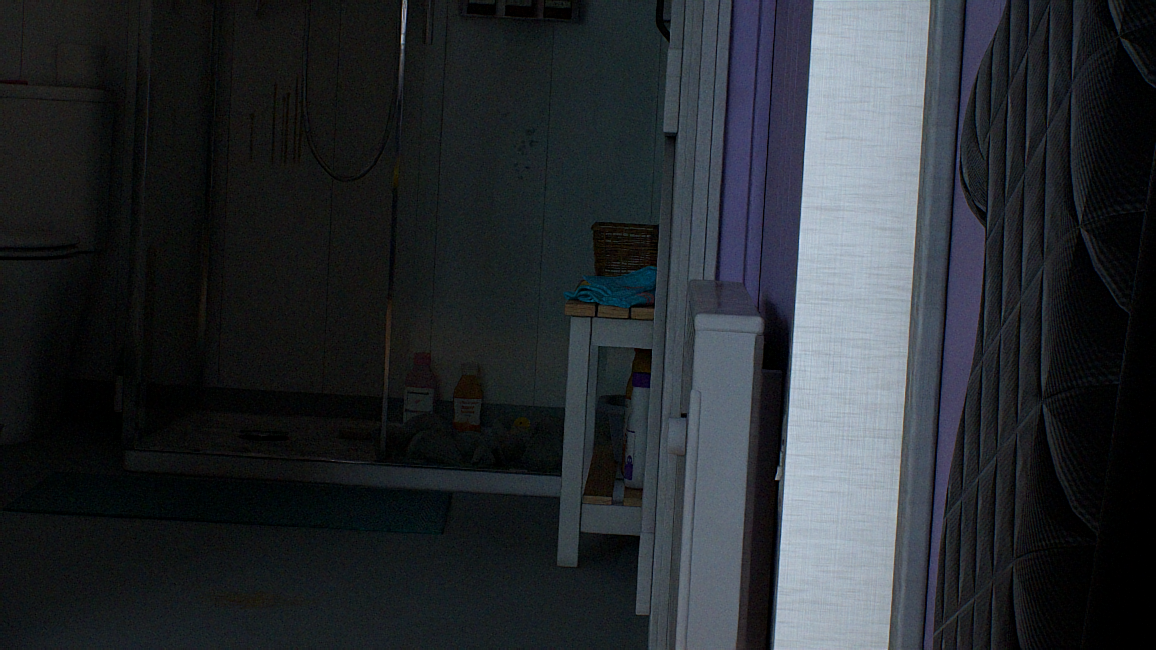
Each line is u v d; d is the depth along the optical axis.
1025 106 0.445
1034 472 0.411
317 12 5.762
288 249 5.805
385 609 3.742
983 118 0.503
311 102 5.777
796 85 2.451
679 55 3.198
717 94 3.042
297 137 5.785
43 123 5.619
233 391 5.832
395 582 3.972
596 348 4.893
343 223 5.795
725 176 3.061
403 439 5.245
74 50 5.643
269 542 4.289
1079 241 0.390
